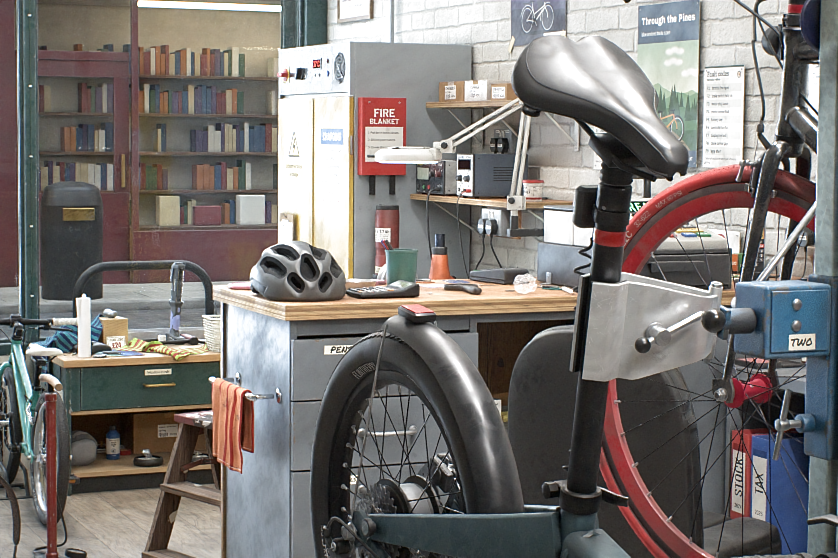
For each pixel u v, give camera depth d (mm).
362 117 6752
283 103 7445
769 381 2815
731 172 2784
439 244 6374
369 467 4249
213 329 7639
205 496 5361
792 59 2680
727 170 2791
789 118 2686
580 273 2082
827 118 2129
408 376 2387
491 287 4634
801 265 5060
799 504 4477
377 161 6788
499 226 6168
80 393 7406
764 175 2692
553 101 1966
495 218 6194
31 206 7907
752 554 3824
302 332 4179
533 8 6490
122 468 7537
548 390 3719
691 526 3622
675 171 1888
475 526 2183
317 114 7087
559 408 3708
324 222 7044
